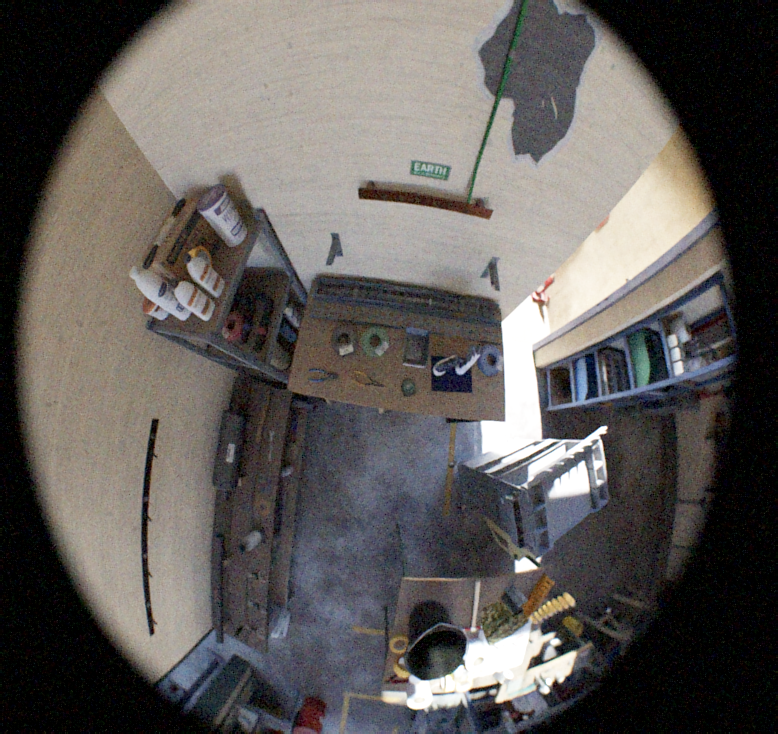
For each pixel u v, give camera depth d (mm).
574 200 477
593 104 224
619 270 1090
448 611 792
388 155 546
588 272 1464
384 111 428
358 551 1536
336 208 760
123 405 532
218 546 890
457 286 1087
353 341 1044
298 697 908
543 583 759
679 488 1153
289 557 1359
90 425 370
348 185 662
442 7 188
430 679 491
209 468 1080
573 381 1448
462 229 750
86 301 348
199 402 1012
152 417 686
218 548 886
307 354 1081
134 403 589
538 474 724
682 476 1159
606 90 176
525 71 248
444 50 270
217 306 647
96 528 302
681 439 1353
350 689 1033
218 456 1003
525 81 268
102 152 253
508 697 578
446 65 299
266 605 881
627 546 1194
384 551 1532
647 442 1553
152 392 689
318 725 673
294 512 1482
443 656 589
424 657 606
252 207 763
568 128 311
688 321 562
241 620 830
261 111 419
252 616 850
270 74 330
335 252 933
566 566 1306
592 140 299
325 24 238
